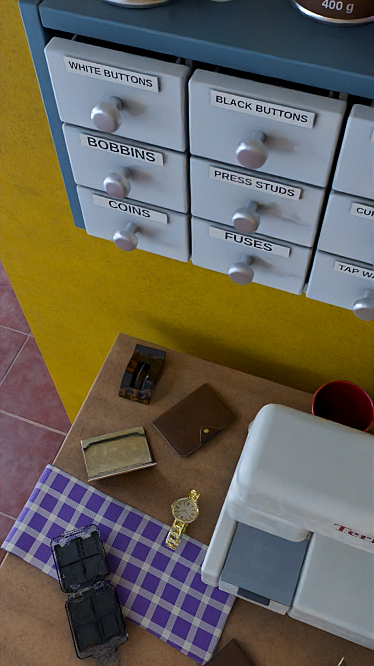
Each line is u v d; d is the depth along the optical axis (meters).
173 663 0.794
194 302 0.984
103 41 0.498
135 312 1.076
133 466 0.925
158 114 0.456
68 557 0.847
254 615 0.821
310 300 0.873
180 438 0.941
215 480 0.915
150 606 0.827
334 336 0.922
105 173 0.529
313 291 0.557
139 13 0.434
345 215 0.470
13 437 1.772
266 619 0.818
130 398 0.982
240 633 0.810
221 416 0.958
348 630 0.749
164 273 0.948
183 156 0.483
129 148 0.491
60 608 0.830
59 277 1.073
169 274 0.946
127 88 0.446
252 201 0.492
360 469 0.619
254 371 1.094
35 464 1.729
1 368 1.888
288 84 0.500
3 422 1.796
